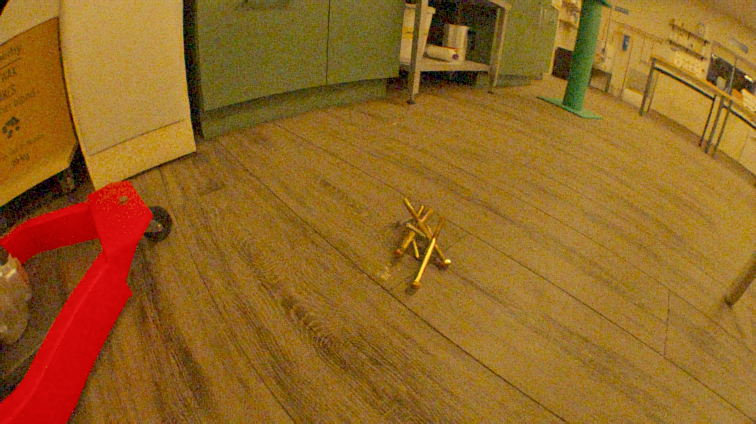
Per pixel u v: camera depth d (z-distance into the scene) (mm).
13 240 238
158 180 567
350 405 258
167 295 331
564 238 506
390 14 911
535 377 286
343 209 525
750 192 1367
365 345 318
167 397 222
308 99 951
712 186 1043
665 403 221
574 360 301
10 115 276
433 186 614
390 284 396
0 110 241
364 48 923
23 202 436
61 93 392
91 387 191
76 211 319
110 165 501
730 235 598
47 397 115
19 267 175
